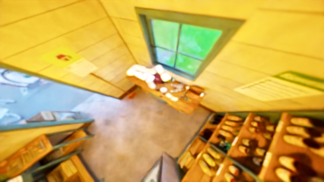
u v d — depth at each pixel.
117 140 1.789
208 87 1.058
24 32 0.612
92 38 0.920
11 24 0.560
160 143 1.687
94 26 0.864
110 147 1.735
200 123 1.805
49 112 1.640
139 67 0.873
